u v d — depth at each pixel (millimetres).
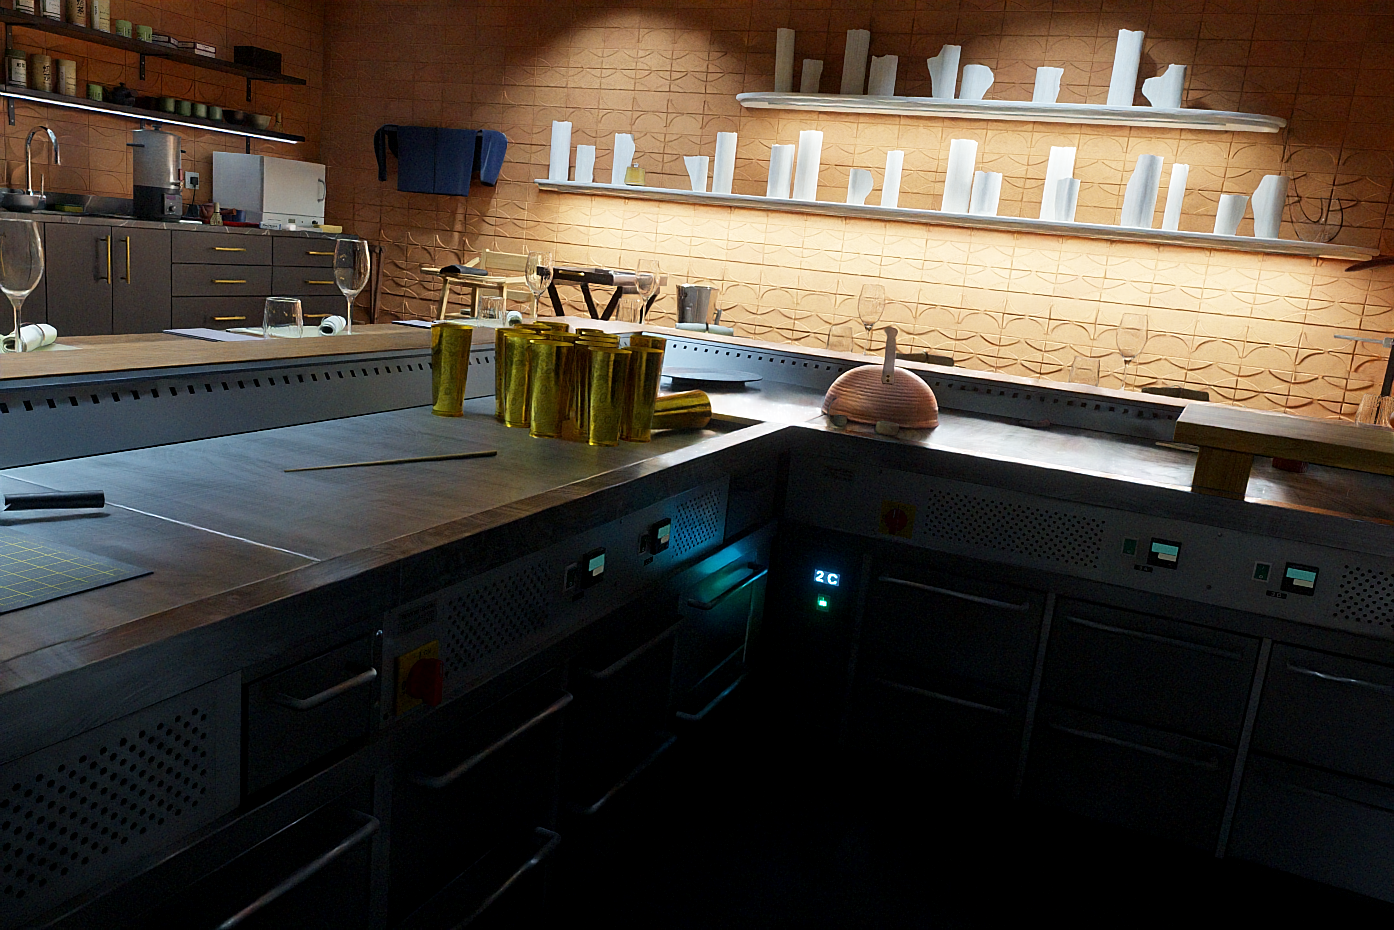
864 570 2044
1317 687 1755
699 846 1923
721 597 1787
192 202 5605
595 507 1377
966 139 4865
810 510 2079
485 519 1192
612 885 1782
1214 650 1775
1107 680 1891
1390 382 3889
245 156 5540
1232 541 1780
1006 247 4861
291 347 1859
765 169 5273
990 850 2008
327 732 1003
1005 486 1901
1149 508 1809
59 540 1057
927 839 2024
